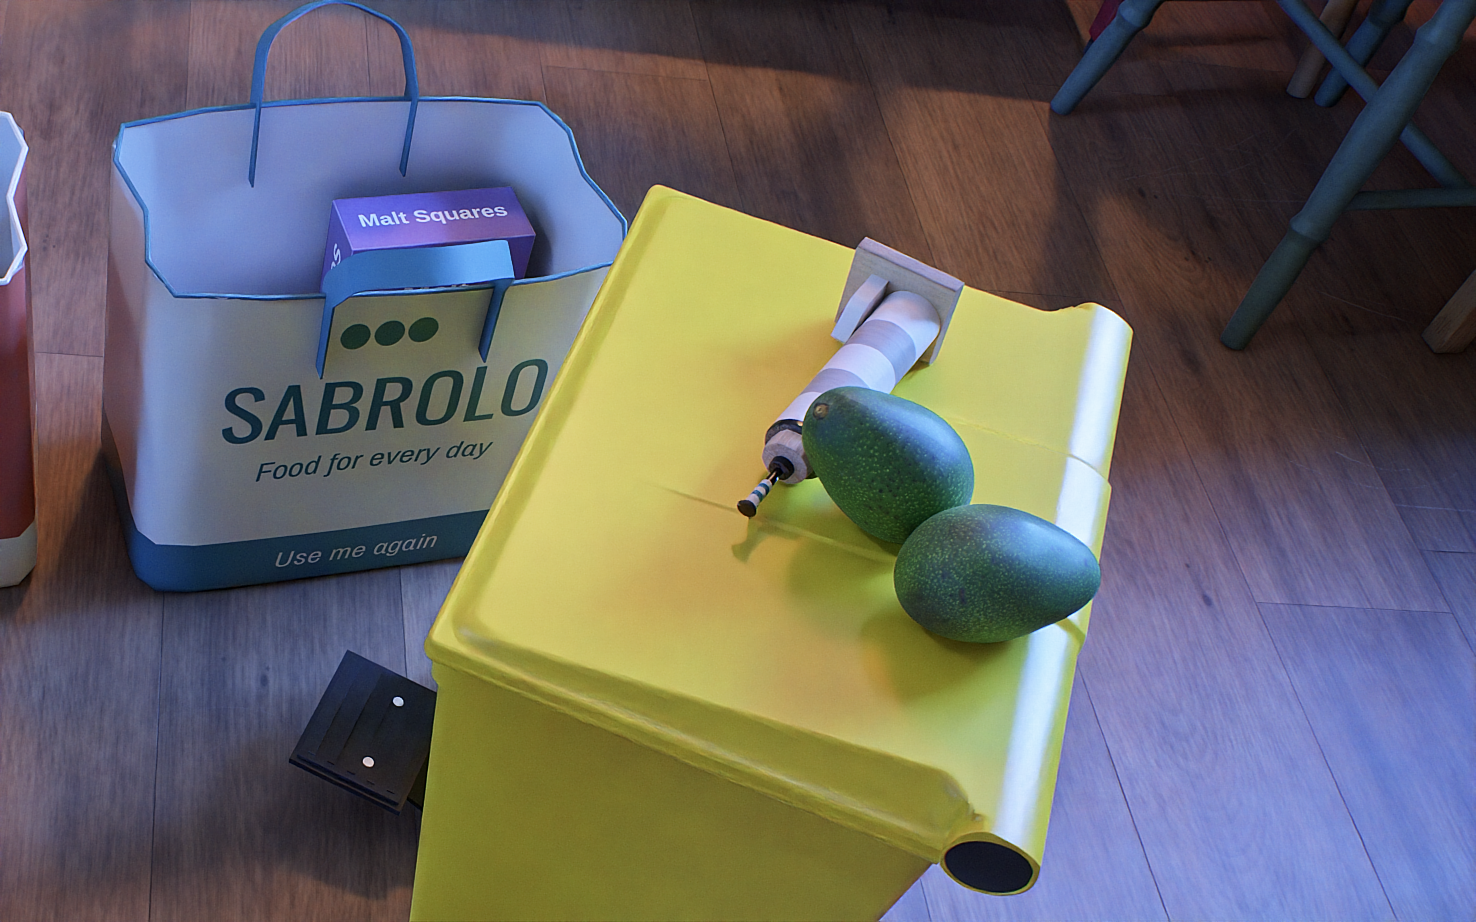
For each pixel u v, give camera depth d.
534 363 1.300
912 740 0.827
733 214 1.083
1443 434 1.760
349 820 1.308
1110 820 1.403
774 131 1.931
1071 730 1.455
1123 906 1.353
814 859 0.886
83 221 1.686
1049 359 1.012
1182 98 2.085
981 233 1.866
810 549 0.903
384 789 1.259
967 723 0.835
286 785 1.320
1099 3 2.196
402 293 1.199
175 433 1.265
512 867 1.006
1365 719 1.507
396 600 1.446
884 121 1.972
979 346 1.016
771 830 0.882
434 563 1.476
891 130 1.963
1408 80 1.588
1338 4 2.035
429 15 1.982
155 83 1.836
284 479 1.329
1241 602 1.575
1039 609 0.828
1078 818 1.400
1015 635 0.840
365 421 1.300
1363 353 1.824
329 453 1.321
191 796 1.303
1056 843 1.381
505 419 1.341
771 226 1.077
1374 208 1.699
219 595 1.424
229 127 1.308
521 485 0.924
